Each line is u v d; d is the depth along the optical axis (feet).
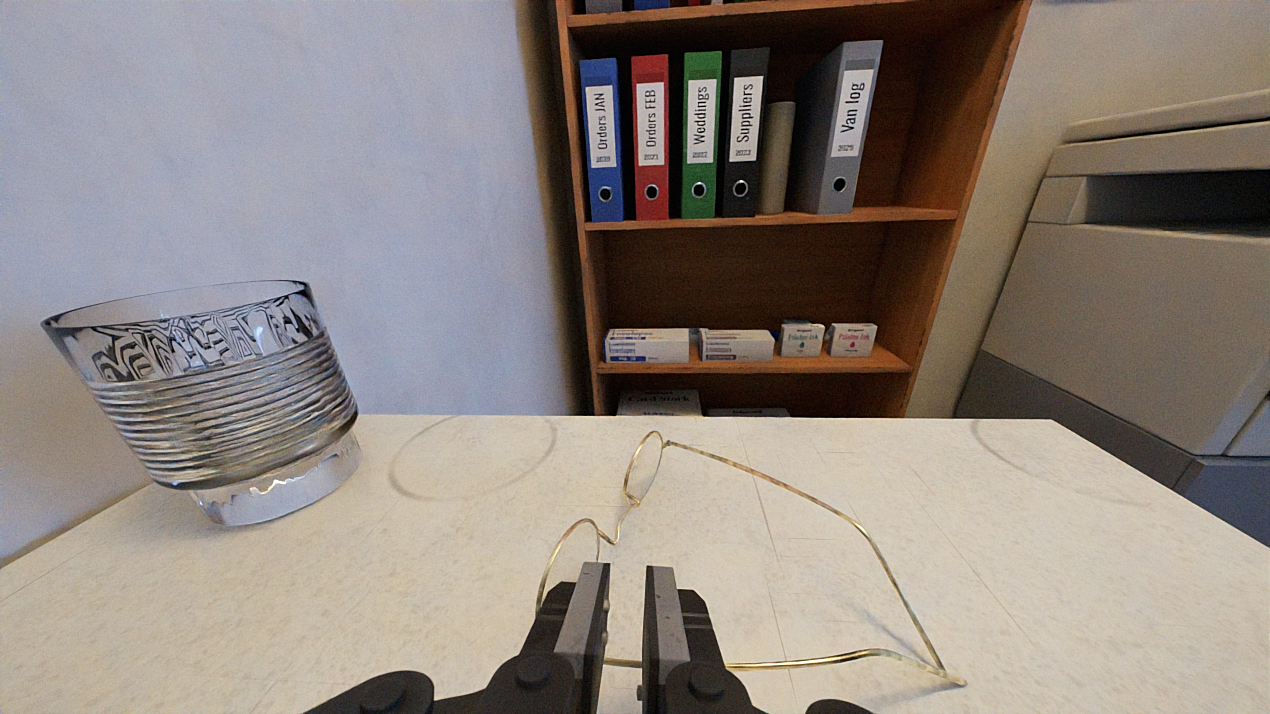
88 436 0.678
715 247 4.001
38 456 0.624
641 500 0.640
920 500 0.621
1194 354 2.450
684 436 0.807
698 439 0.796
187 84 0.819
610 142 2.848
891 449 0.743
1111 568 0.502
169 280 0.789
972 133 2.743
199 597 0.511
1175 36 3.097
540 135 3.113
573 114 2.774
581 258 3.208
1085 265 3.087
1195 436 2.446
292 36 1.049
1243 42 3.083
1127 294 2.806
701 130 2.777
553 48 3.417
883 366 3.450
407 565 0.545
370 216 1.324
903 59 3.249
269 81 0.988
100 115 0.693
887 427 0.810
